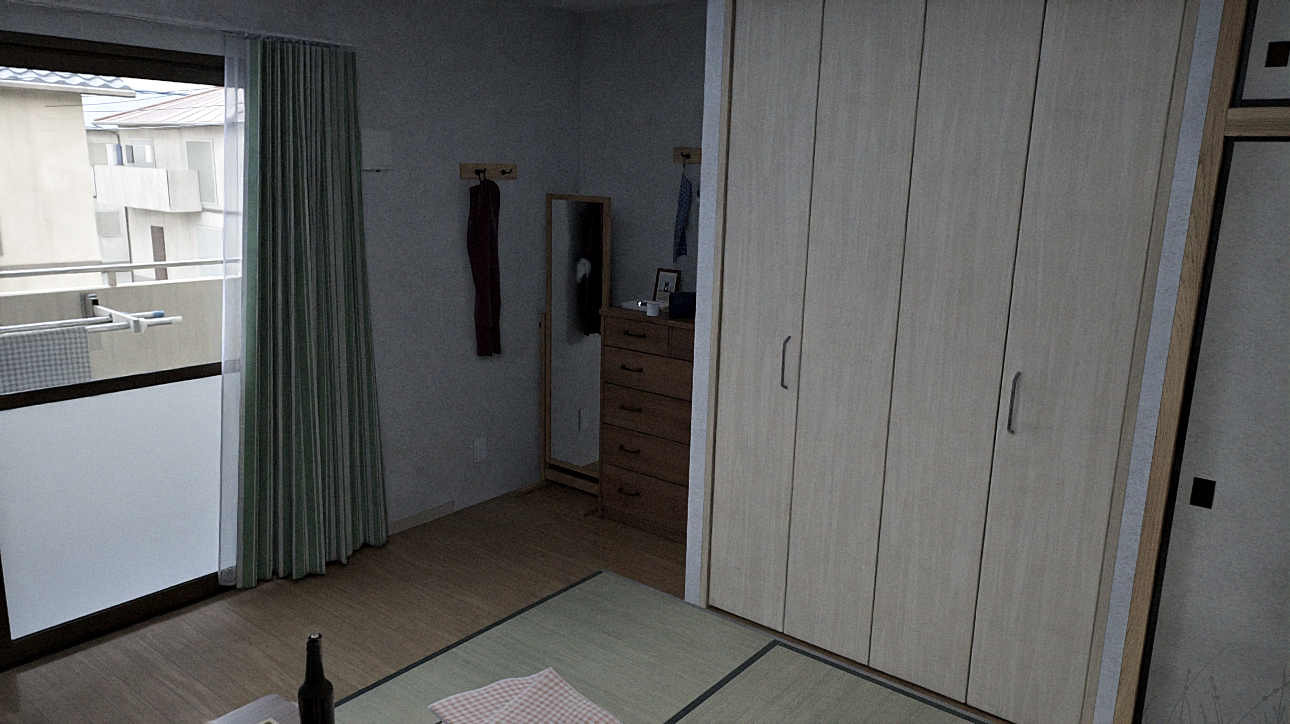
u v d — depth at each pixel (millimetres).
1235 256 2290
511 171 4226
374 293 3824
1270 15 2176
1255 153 2233
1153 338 2393
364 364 3692
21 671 2960
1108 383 2488
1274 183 2219
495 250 4226
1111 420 2498
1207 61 2231
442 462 4263
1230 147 2261
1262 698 2404
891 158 2772
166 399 3248
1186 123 2277
